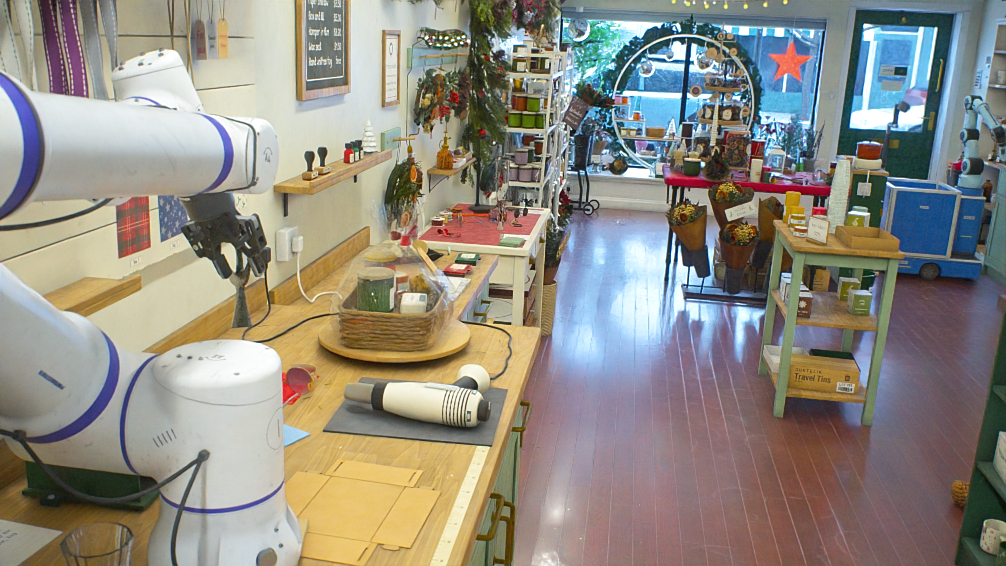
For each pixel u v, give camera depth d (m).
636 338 5.048
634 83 13.495
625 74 9.039
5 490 1.366
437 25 4.183
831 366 4.053
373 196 3.351
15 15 1.225
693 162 6.113
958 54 8.645
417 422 1.667
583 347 4.861
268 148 1.168
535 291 4.819
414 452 1.556
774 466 3.564
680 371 4.565
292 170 2.518
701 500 3.272
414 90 3.845
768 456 3.650
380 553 1.248
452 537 1.295
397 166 3.500
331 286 2.726
